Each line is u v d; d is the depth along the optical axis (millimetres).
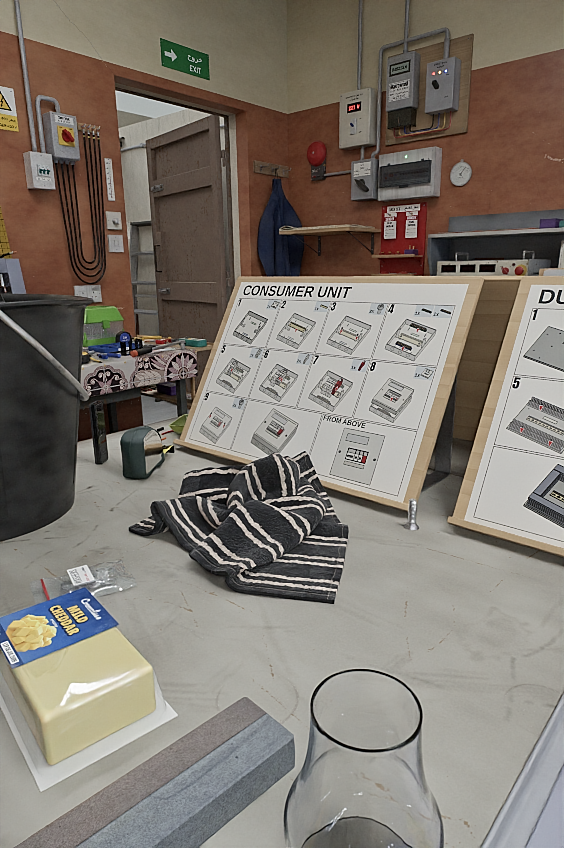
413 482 709
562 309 665
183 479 759
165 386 2905
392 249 3490
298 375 869
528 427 647
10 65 2472
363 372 801
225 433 921
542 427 638
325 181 3710
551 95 2777
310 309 895
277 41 3612
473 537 647
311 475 781
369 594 537
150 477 846
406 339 776
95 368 2239
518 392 666
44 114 2591
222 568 555
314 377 849
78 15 2654
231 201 3754
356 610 512
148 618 505
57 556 616
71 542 647
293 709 399
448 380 723
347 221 3667
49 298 790
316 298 895
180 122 4447
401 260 3467
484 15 2893
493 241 3081
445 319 751
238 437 902
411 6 3118
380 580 561
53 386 645
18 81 2507
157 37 2978
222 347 988
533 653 453
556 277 681
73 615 441
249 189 3643
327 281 893
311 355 866
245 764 325
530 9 2757
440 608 514
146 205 4925
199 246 4162
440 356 739
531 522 615
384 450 745
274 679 428
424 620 497
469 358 868
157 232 4540
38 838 284
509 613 505
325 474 787
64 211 2760
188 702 406
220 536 597
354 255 3687
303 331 890
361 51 3360
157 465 872
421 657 450
